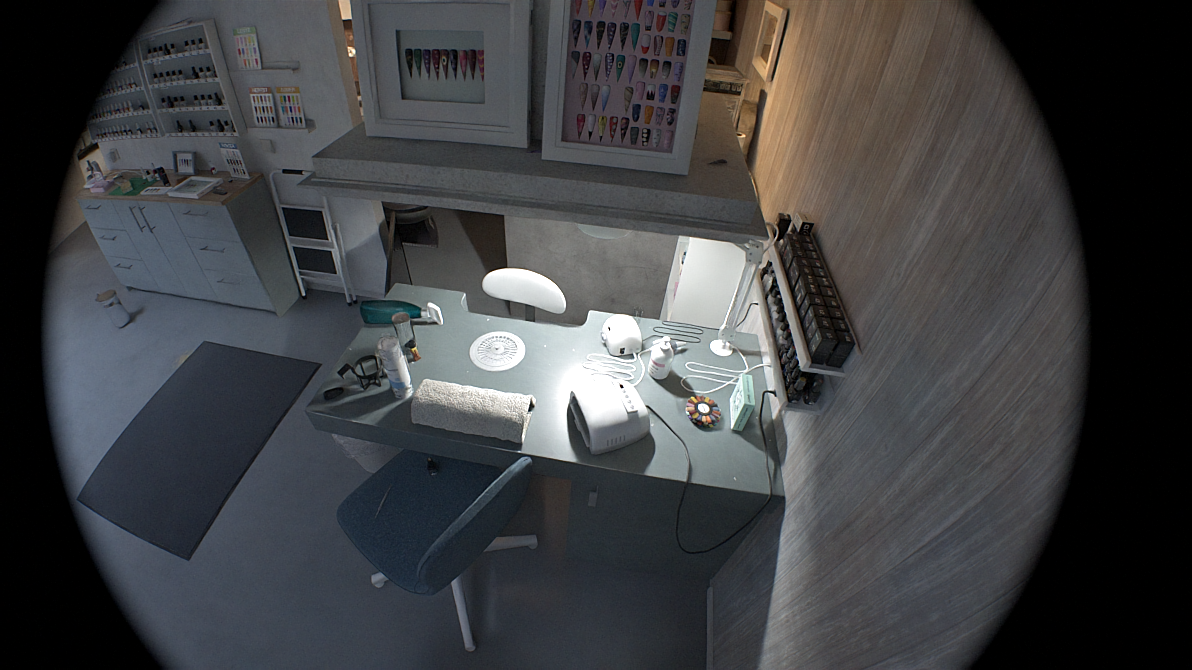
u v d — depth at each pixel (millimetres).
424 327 1664
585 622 1670
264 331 2756
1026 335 508
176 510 1868
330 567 1766
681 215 773
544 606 1708
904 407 764
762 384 1516
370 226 2646
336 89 2110
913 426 729
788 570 1110
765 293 1410
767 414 1424
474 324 1685
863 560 798
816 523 1016
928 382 707
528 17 724
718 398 1466
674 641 1624
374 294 3007
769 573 1225
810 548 1019
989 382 568
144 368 2481
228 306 2919
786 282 1188
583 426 1358
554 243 2513
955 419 628
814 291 1071
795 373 1089
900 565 688
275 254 2719
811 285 1088
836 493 952
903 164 851
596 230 1325
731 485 1241
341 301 2990
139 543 1732
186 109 2205
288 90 2140
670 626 1664
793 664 966
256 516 1896
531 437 1335
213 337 2699
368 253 2790
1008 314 546
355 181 834
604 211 781
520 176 778
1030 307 505
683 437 1353
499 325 1685
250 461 2092
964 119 661
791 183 1537
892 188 888
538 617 1678
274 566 1746
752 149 2148
